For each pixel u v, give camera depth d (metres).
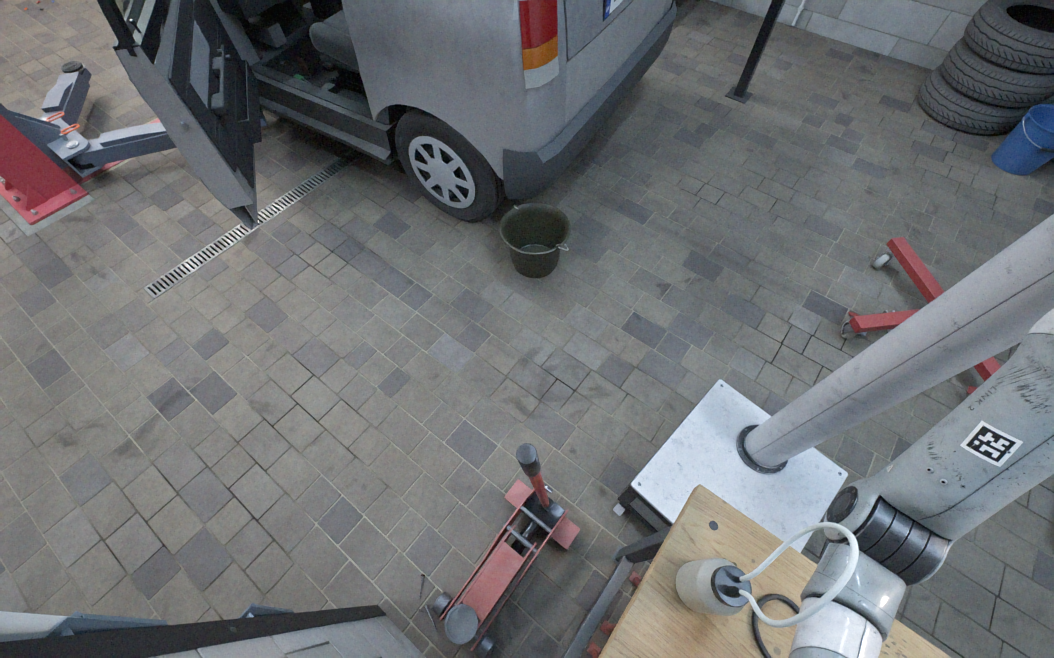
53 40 3.241
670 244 2.201
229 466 1.653
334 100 2.213
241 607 1.424
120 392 1.808
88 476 1.637
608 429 1.718
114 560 1.493
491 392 1.800
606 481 1.618
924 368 0.766
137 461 1.664
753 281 2.083
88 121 2.738
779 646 0.659
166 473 1.641
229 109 1.851
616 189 2.405
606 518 1.554
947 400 1.772
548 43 1.433
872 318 1.796
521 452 0.629
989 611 1.407
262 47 2.566
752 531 0.740
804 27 3.244
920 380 0.790
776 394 1.791
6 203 2.372
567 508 1.571
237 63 2.156
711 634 0.667
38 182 2.296
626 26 1.869
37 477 1.636
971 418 0.463
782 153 2.551
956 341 0.700
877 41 3.052
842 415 0.970
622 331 1.945
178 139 1.541
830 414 0.993
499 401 1.779
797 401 1.107
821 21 3.162
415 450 1.680
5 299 2.049
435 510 1.570
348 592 1.442
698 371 1.843
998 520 1.544
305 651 0.834
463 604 1.308
